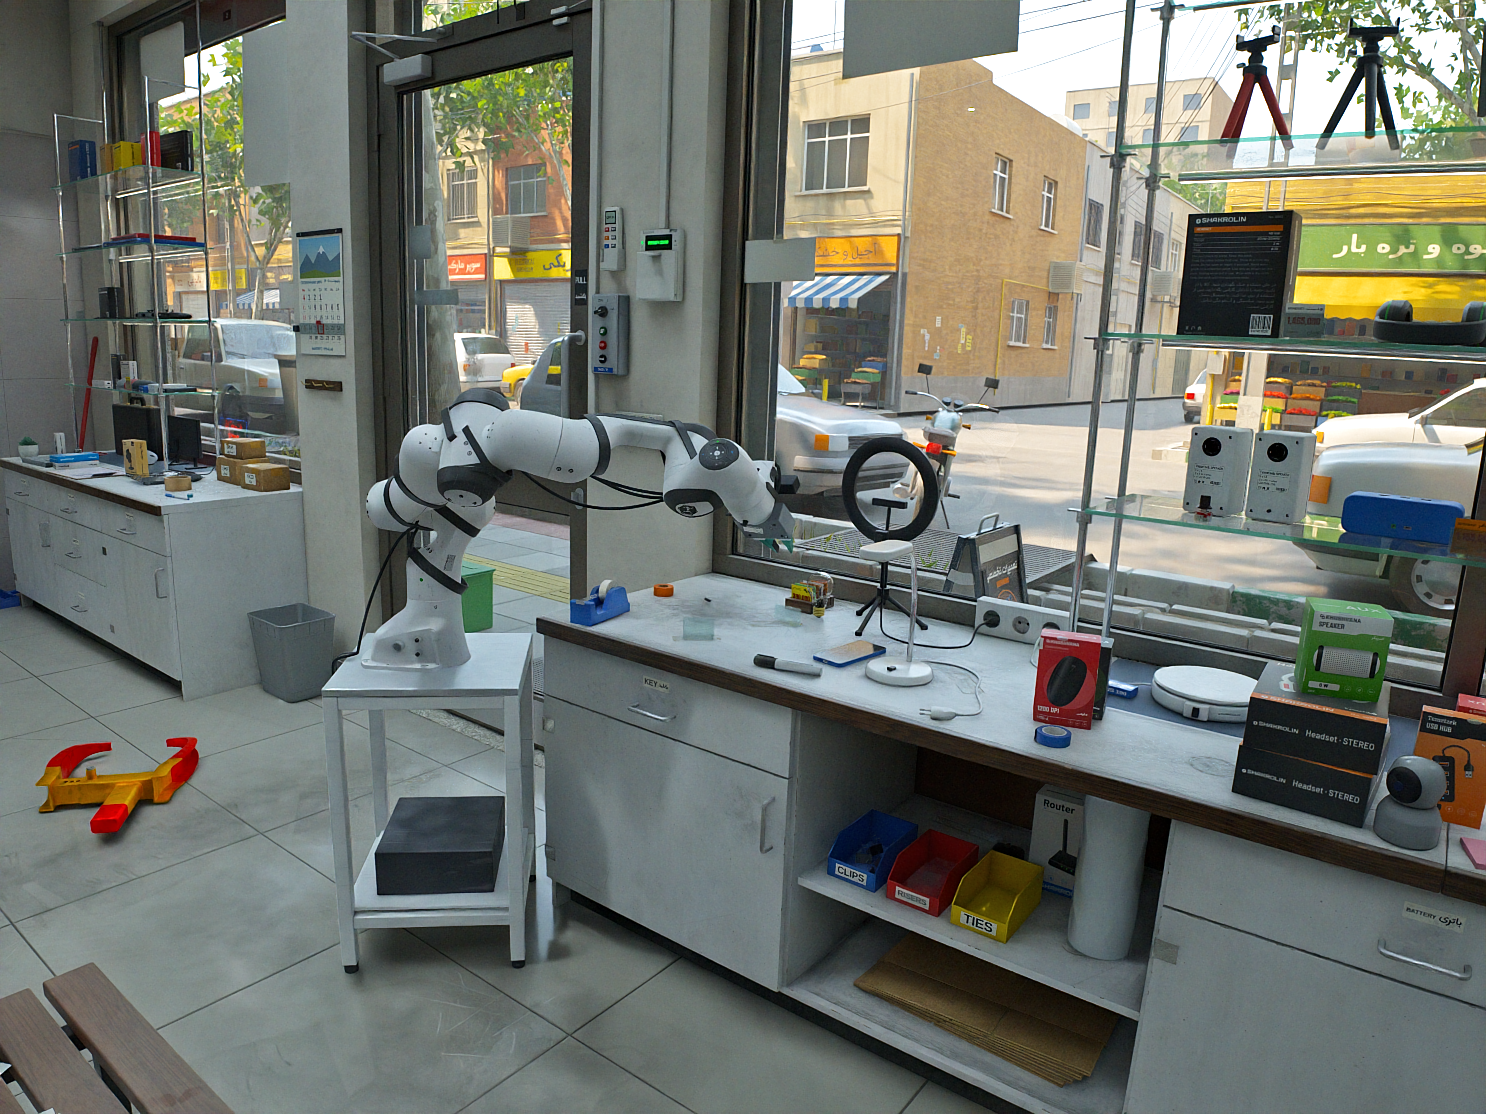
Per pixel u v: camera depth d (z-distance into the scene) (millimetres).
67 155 4598
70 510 3850
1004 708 1668
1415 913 1195
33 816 2559
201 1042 1768
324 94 3247
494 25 2801
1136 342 1806
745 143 2361
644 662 1935
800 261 2323
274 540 3623
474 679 1955
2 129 4359
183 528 3343
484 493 1687
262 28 3604
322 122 3276
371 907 1987
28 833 2470
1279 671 1430
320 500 3610
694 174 2357
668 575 2597
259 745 3103
